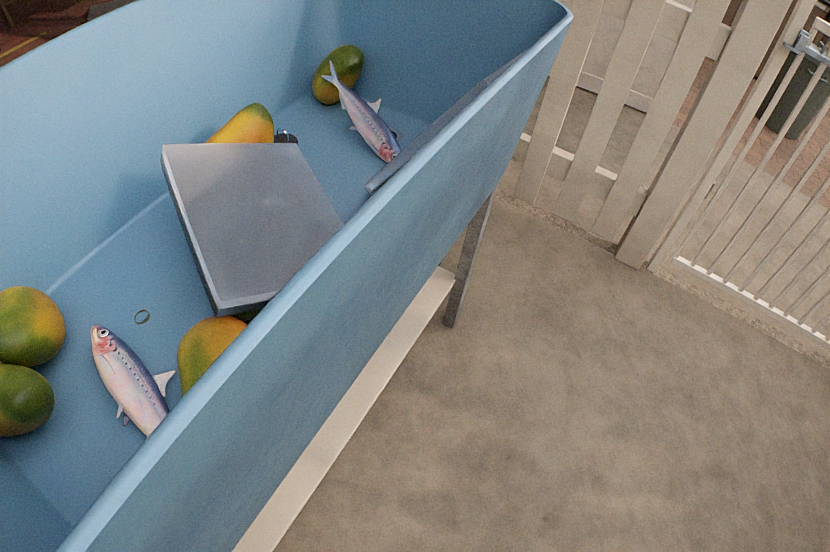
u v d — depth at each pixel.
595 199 1.662
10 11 2.426
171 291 0.590
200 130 0.712
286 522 0.739
